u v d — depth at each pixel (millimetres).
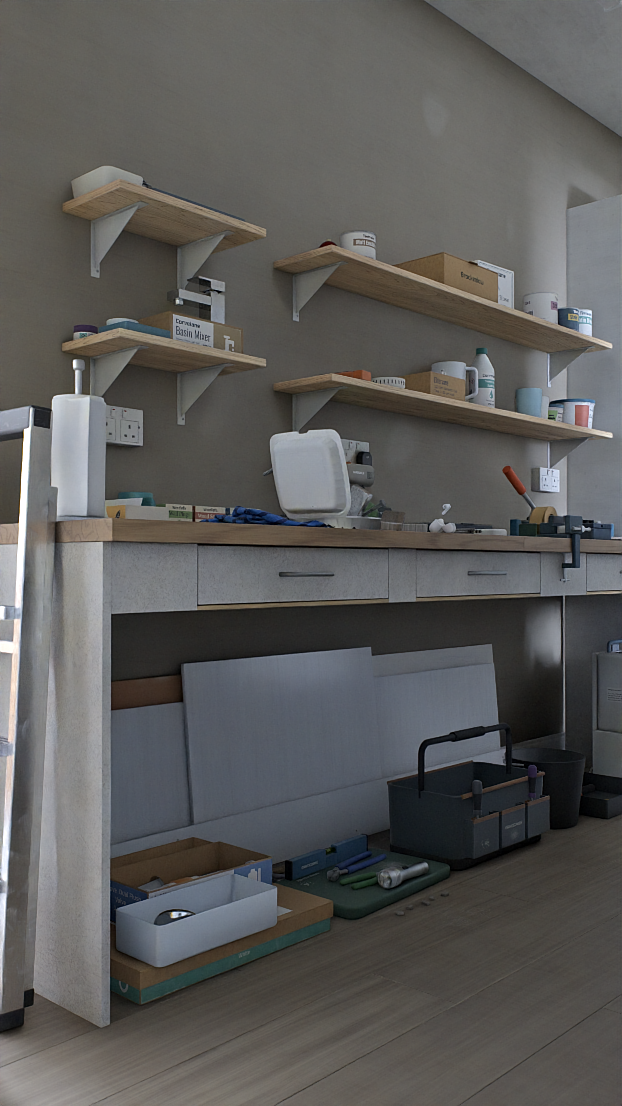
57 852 1760
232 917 1878
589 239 3923
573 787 2938
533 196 3808
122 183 2140
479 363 3331
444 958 1965
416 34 3274
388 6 3167
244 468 2696
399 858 2545
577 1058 1565
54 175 2271
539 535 2823
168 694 2474
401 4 3217
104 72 2373
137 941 1793
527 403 3407
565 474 3972
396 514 2320
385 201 3149
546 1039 1628
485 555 2522
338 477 2219
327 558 2087
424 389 3000
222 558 1873
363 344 3065
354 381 2694
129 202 2224
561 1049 1594
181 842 2309
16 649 1682
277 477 2290
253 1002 1766
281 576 1981
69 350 2266
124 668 2403
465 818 2539
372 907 2218
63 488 1841
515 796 2713
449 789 2881
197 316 2579
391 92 3175
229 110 2666
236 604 1898
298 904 2093
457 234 3437
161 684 2461
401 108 3213
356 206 3046
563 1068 1534
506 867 2562
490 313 3271
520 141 3742
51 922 1771
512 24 3453
